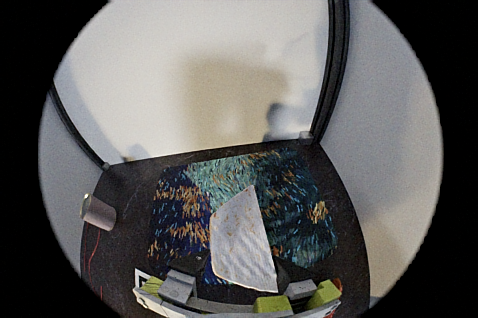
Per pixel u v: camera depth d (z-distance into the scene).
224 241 0.115
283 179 0.222
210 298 0.088
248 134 0.279
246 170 0.246
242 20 0.102
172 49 0.122
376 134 0.104
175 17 0.079
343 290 0.054
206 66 0.157
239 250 0.107
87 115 0.141
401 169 0.058
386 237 0.057
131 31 0.067
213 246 0.110
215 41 0.127
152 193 0.226
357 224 0.131
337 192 0.186
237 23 0.106
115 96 0.148
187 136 0.266
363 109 0.121
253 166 0.251
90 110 0.137
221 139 0.284
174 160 0.290
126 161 0.309
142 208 0.199
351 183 0.170
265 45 0.136
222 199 0.208
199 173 0.252
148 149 0.281
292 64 0.159
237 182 0.229
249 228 0.125
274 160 0.256
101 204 0.144
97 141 0.216
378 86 0.075
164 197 0.215
